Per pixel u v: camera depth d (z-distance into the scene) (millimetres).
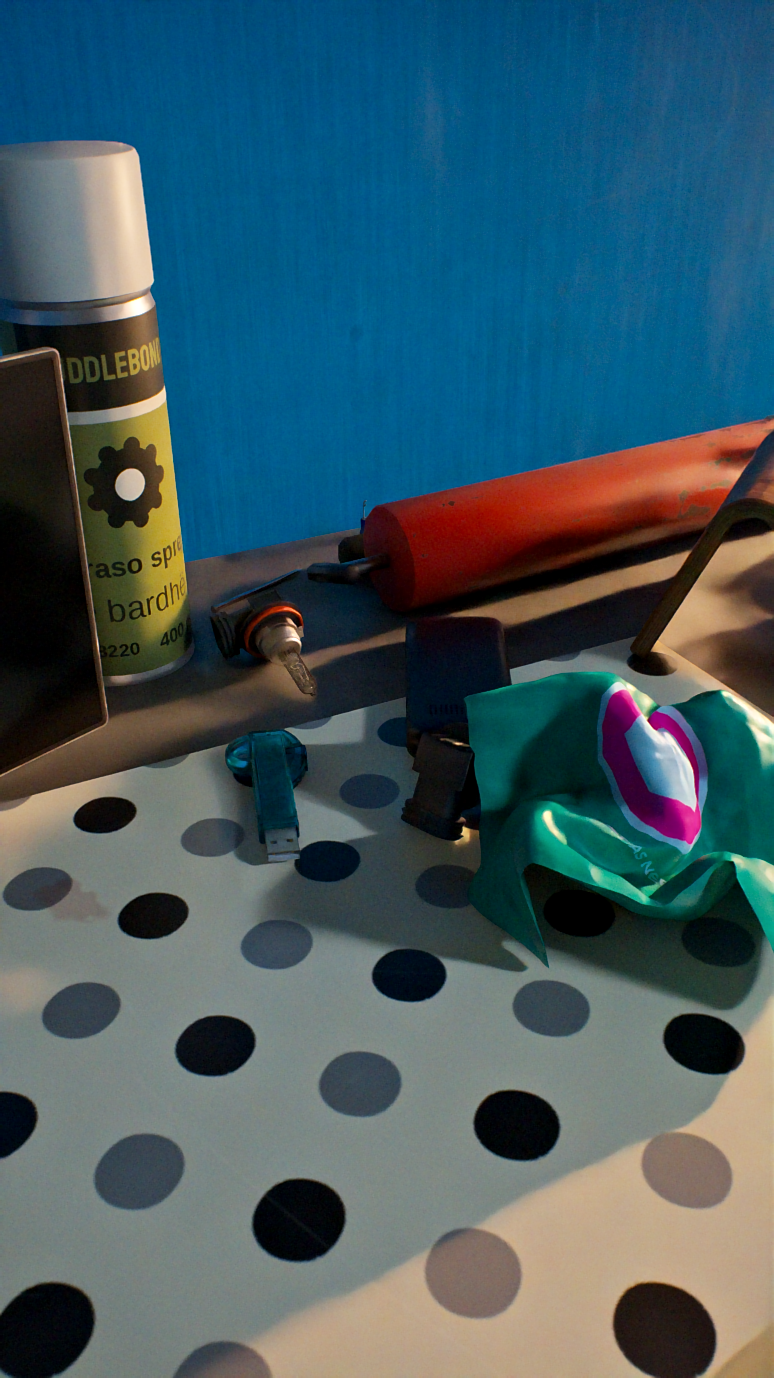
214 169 562
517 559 579
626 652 543
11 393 410
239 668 538
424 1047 338
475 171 620
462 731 424
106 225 435
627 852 371
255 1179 301
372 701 510
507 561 576
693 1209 291
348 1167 304
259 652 541
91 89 523
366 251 614
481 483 586
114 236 438
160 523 502
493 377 683
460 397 679
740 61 661
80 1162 306
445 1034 342
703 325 733
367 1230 288
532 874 405
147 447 483
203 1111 320
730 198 699
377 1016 349
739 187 699
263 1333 266
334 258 608
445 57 586
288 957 371
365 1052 337
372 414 659
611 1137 310
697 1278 276
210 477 633
